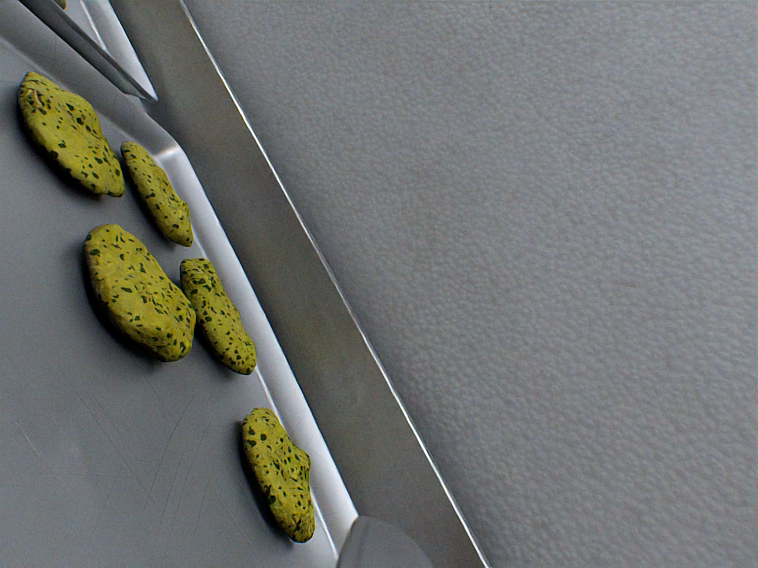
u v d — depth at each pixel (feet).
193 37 1.895
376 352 1.527
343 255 1.636
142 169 1.310
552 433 1.368
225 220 1.667
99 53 1.521
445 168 1.640
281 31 1.928
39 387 0.676
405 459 1.348
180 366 1.029
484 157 1.620
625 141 1.537
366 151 1.720
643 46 1.603
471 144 1.642
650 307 1.401
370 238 1.632
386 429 1.379
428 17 1.803
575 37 1.660
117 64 1.574
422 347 1.501
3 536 0.536
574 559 1.289
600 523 1.297
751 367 1.319
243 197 1.676
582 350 1.406
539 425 1.380
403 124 1.716
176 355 0.938
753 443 1.278
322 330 1.494
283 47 1.908
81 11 1.846
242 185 1.689
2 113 0.978
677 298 1.394
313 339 1.492
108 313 0.854
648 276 1.423
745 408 1.300
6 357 0.657
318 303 1.519
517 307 1.473
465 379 1.451
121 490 0.707
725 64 1.535
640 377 1.361
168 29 1.929
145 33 1.947
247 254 1.617
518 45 1.698
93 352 0.809
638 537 1.275
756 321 1.344
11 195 0.854
